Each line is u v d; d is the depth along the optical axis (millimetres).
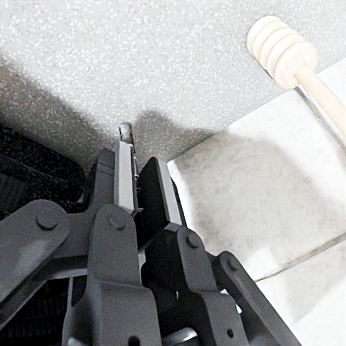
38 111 86
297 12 77
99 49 73
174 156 142
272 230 107
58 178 102
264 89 113
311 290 87
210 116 120
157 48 80
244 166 128
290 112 123
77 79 81
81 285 57
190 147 139
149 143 125
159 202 81
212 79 99
